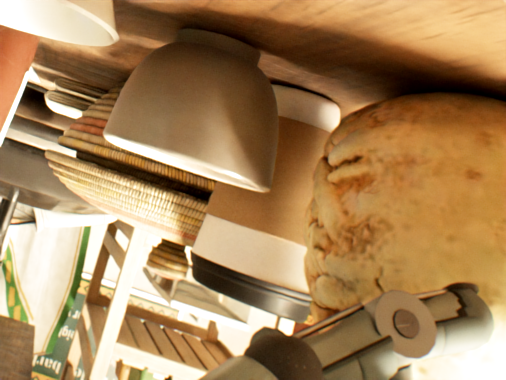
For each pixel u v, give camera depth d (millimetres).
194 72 288
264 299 329
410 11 205
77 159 485
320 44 271
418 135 245
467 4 187
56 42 479
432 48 232
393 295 186
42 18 272
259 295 329
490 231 217
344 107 376
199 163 273
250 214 341
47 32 272
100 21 213
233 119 280
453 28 207
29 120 823
